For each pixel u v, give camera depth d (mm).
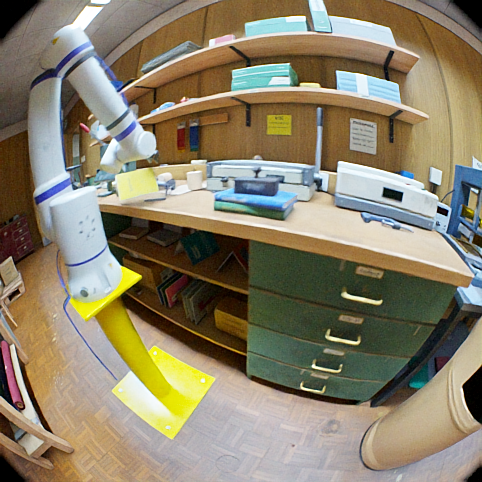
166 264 1008
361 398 635
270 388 885
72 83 225
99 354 932
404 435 240
